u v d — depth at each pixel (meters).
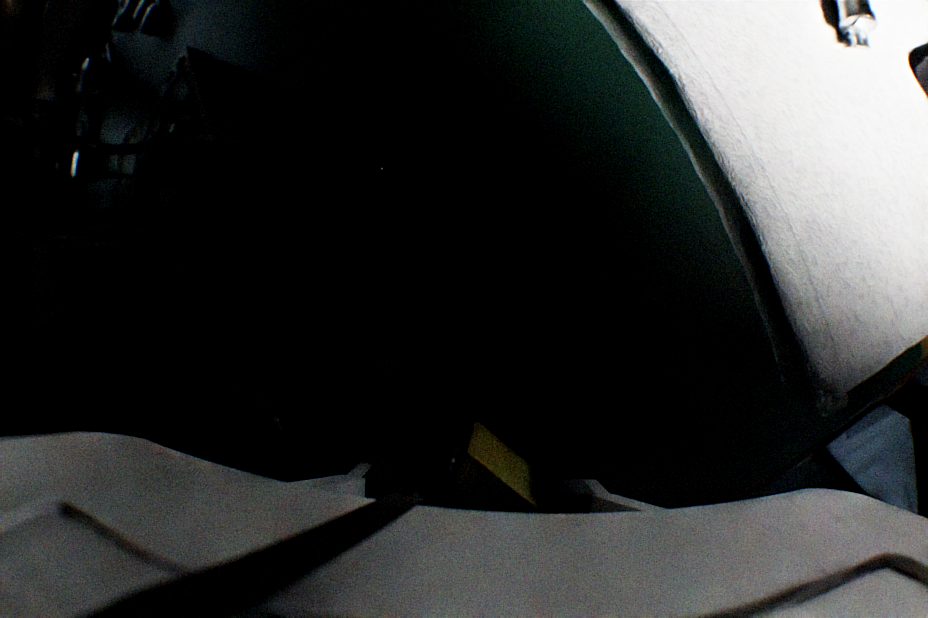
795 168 0.187
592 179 0.268
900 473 0.683
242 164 0.375
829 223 0.182
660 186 0.251
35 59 0.209
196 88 0.364
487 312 0.310
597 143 0.263
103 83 0.562
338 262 0.360
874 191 0.166
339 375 0.363
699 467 0.261
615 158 0.260
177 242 0.398
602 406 0.285
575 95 0.263
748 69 0.188
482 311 0.312
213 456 0.524
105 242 0.321
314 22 0.343
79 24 0.227
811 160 0.181
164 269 0.487
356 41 0.326
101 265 0.617
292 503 0.057
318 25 0.341
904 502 0.672
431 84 0.303
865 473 0.737
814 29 0.162
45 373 2.421
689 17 0.196
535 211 0.286
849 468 0.759
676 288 0.256
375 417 0.368
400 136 0.320
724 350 0.247
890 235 0.165
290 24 0.357
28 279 0.405
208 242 0.447
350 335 0.365
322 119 0.350
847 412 0.211
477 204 0.302
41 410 0.472
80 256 0.726
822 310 0.184
